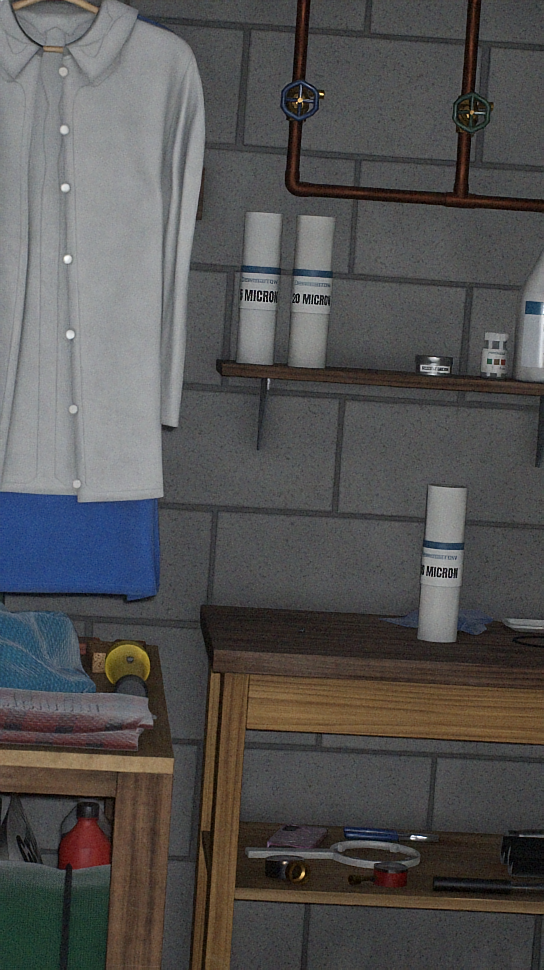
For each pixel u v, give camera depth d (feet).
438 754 13.898
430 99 13.554
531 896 12.524
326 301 13.202
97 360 9.307
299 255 13.185
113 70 9.219
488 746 13.902
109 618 13.698
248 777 13.818
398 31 13.508
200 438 13.631
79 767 9.115
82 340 9.301
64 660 10.481
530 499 13.792
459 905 12.392
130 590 9.734
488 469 13.760
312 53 13.485
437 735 12.296
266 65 13.473
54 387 9.361
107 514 9.743
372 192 13.177
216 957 12.318
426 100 13.552
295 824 13.821
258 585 13.726
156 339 9.262
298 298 13.186
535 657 12.526
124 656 10.485
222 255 13.548
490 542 13.798
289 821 13.857
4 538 9.659
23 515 9.655
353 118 13.533
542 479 13.787
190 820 13.818
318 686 12.231
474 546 13.794
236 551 13.701
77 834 10.968
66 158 9.203
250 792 13.826
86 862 10.927
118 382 9.279
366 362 13.654
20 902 9.459
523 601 13.841
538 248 13.669
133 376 9.262
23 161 9.191
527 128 13.600
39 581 9.698
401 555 13.768
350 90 13.518
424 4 13.505
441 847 13.492
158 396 9.283
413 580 13.786
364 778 13.866
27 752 9.096
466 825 13.930
